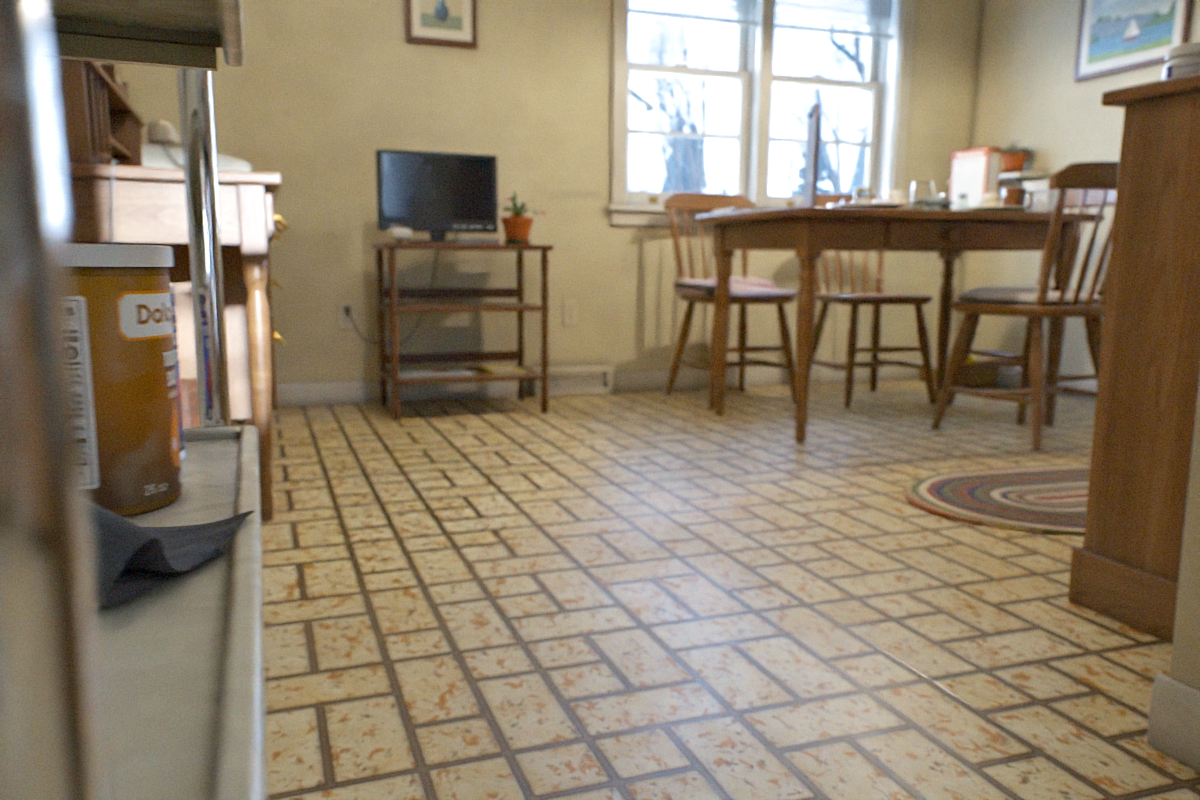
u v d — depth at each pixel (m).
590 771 1.080
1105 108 3.925
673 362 4.052
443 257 3.828
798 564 1.820
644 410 3.671
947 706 1.249
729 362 3.938
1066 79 4.102
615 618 1.538
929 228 3.043
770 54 4.221
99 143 2.038
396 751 1.122
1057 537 2.021
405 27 3.651
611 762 1.100
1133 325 1.511
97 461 0.478
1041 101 4.231
